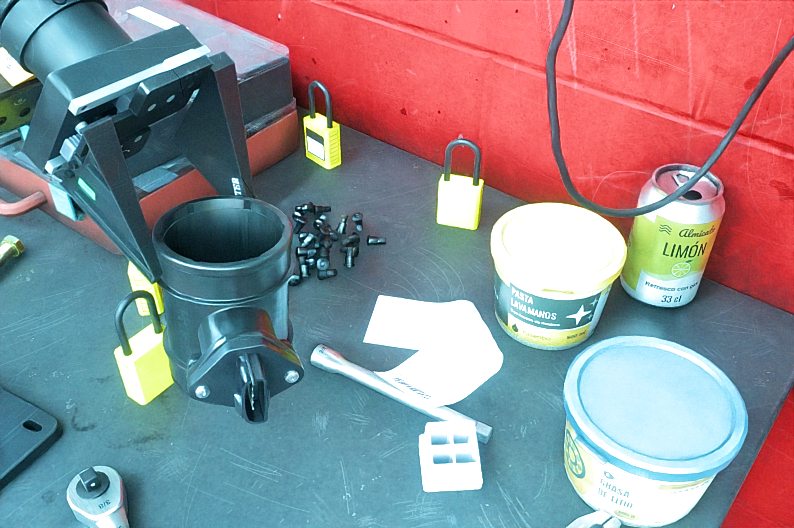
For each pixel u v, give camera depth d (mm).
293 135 837
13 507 505
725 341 632
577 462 496
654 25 612
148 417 564
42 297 663
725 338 634
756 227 644
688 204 588
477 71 744
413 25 766
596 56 657
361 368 586
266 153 812
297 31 876
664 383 495
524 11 679
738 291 685
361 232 740
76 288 673
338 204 776
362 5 795
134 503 509
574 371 499
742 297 674
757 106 593
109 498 492
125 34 444
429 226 749
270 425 560
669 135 651
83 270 692
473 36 727
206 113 478
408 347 621
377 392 585
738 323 648
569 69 680
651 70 632
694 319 652
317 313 652
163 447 544
